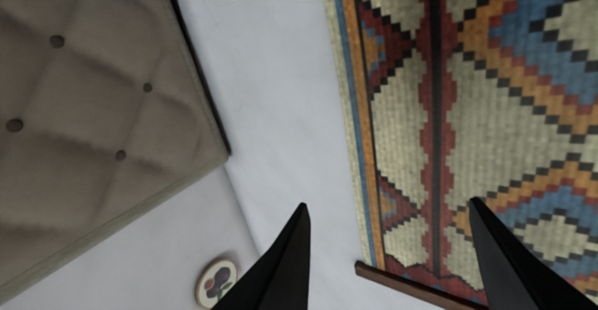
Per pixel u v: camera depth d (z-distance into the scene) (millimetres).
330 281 771
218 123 734
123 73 507
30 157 408
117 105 495
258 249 953
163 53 567
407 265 557
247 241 919
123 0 496
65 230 455
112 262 591
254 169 734
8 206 393
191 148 625
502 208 392
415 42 358
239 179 806
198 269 769
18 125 400
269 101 579
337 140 520
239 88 617
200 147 648
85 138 463
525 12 285
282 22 471
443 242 479
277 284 86
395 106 416
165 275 691
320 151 560
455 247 469
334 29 416
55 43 428
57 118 431
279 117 584
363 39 397
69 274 532
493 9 298
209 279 782
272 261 89
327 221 653
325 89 482
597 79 277
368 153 486
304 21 445
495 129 351
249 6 496
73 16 445
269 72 541
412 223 500
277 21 476
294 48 481
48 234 436
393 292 631
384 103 424
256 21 502
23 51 396
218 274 807
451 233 461
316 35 444
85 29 453
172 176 599
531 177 352
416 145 425
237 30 540
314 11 427
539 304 59
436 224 470
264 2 473
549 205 355
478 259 94
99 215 493
